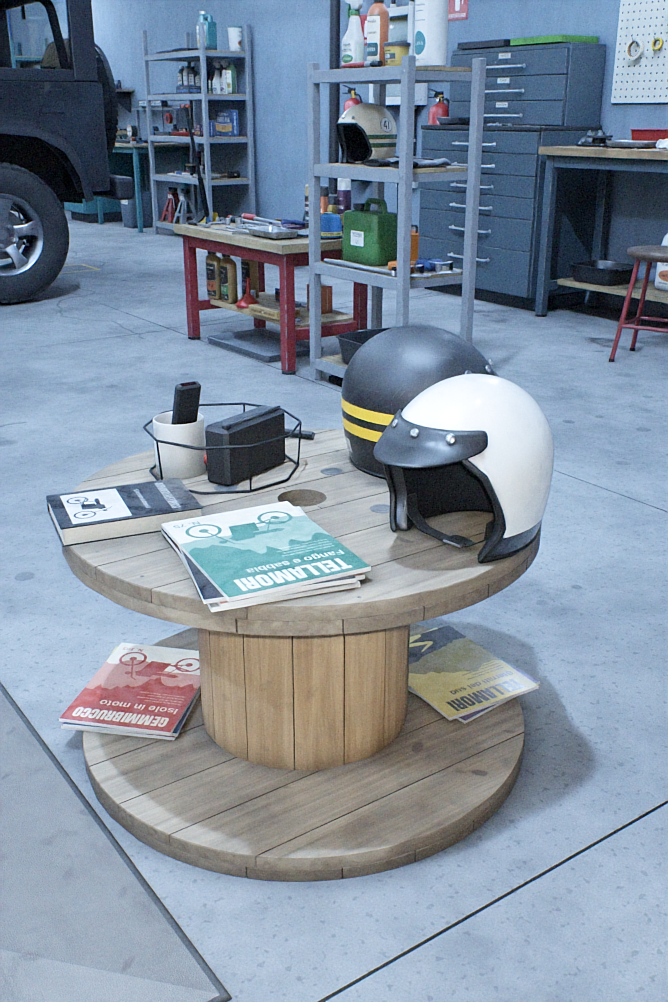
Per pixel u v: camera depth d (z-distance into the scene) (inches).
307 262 167.82
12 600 92.34
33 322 215.17
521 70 221.49
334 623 52.43
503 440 54.56
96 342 196.35
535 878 59.03
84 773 68.13
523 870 59.38
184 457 69.41
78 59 231.41
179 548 57.57
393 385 66.77
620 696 77.09
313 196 157.02
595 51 214.55
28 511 112.99
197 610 52.94
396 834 59.78
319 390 162.25
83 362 180.58
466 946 53.97
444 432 54.18
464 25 249.35
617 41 213.34
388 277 145.98
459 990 51.26
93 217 409.26
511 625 87.79
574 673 80.26
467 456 53.63
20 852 60.57
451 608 54.79
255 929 55.10
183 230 189.28
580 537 105.99
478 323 213.89
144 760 66.63
